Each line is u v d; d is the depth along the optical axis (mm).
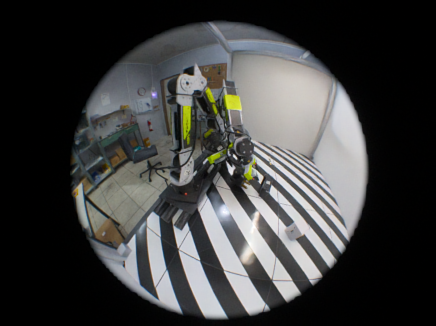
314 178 545
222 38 305
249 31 630
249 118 882
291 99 611
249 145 338
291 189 472
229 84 351
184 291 144
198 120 1899
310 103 543
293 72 450
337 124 397
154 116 2601
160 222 320
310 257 188
